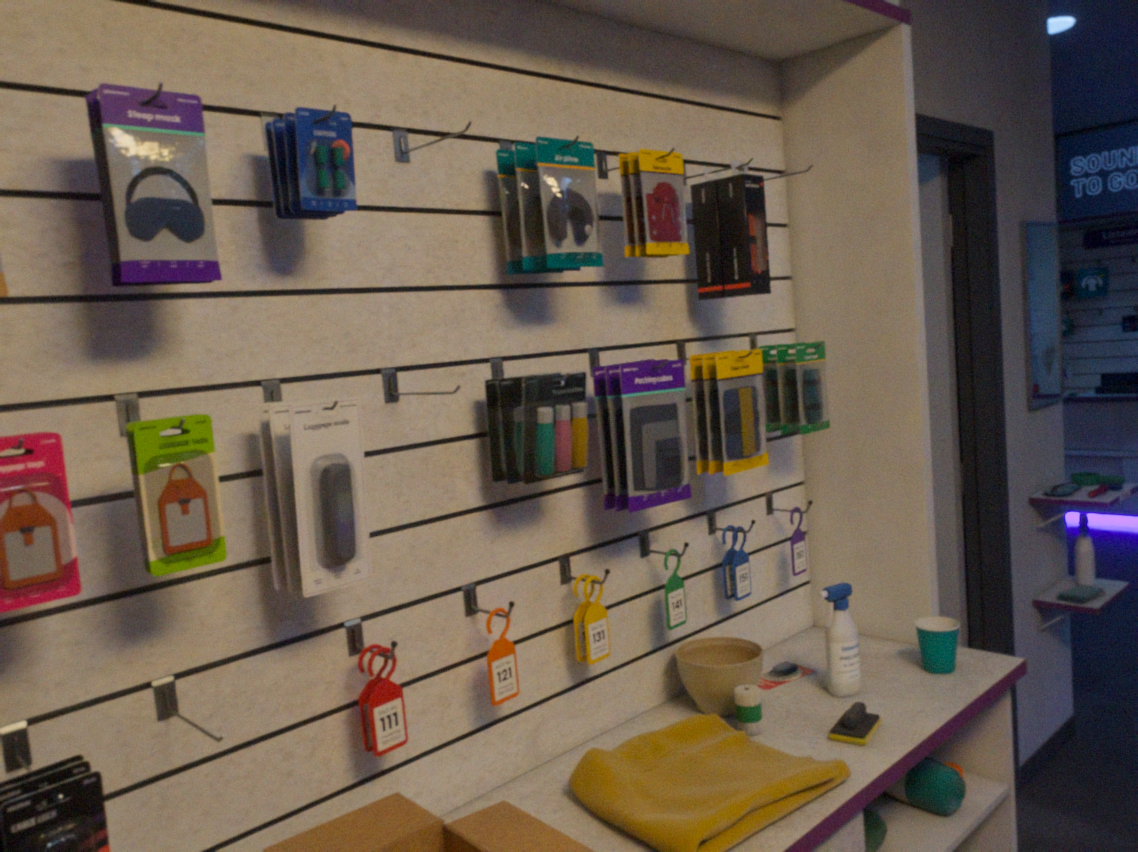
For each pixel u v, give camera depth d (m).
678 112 1.769
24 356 1.005
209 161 1.144
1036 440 3.116
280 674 1.215
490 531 1.458
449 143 1.396
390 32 1.323
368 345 1.302
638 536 1.700
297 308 1.227
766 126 1.971
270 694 1.206
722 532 1.877
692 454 1.808
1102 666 3.983
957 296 2.898
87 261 1.048
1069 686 3.363
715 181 1.683
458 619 1.416
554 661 1.557
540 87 1.523
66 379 1.034
